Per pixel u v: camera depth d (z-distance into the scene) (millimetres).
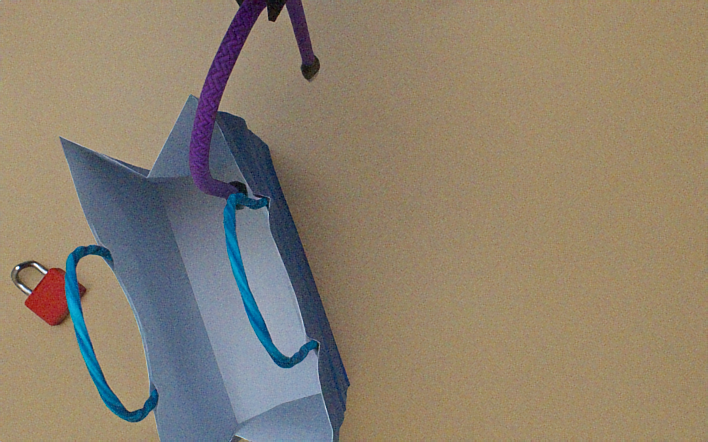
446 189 564
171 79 566
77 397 558
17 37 567
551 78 567
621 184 564
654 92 566
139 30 568
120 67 567
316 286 561
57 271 547
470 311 561
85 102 566
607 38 568
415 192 564
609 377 559
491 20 568
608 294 561
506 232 563
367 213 563
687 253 562
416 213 563
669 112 566
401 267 562
